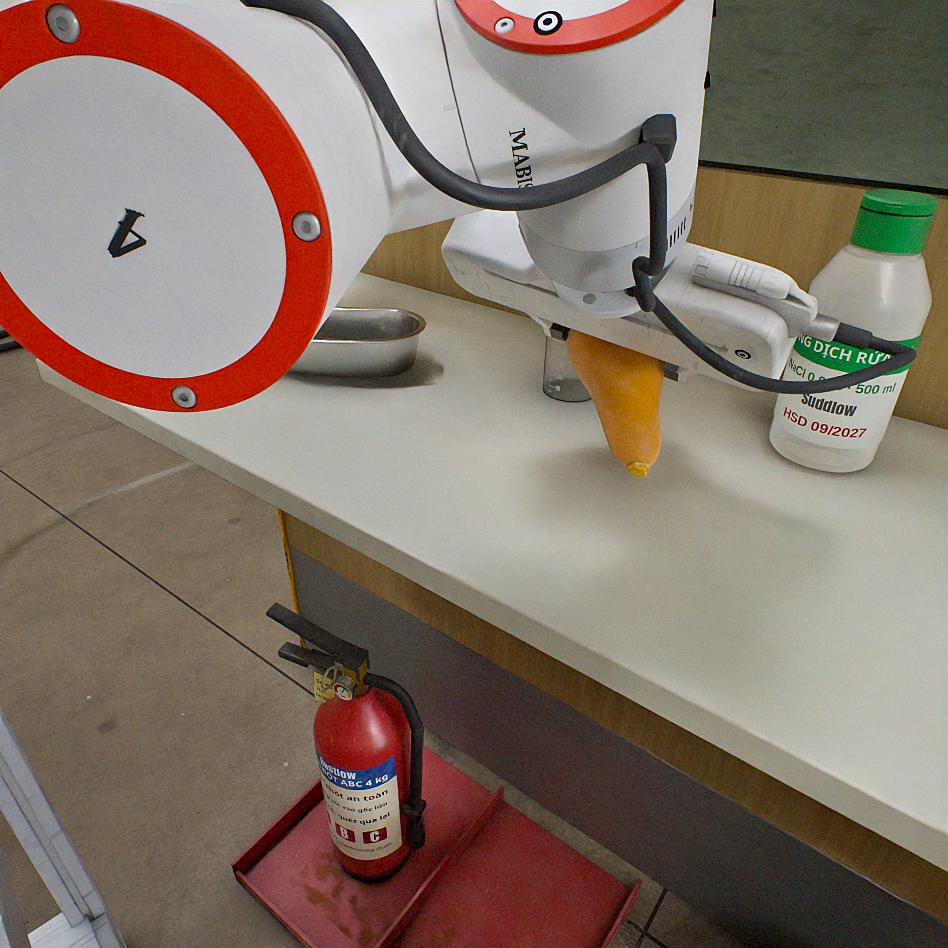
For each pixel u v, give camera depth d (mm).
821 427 481
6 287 146
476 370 636
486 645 1063
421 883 1092
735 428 552
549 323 461
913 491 481
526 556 415
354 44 180
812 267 567
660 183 232
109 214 137
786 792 827
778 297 316
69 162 132
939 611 382
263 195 133
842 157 523
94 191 135
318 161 137
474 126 223
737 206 582
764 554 420
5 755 740
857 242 439
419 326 612
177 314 147
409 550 418
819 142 528
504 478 486
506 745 1150
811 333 329
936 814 283
